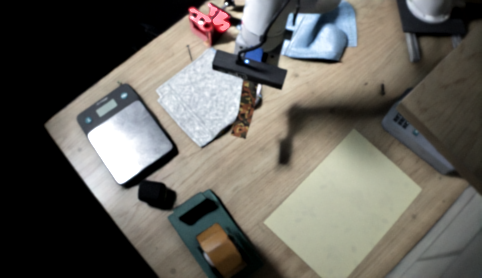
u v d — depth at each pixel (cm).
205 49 107.8
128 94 101.7
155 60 107.0
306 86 104.1
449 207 94.0
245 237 92.6
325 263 90.4
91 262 177.4
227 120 99.4
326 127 100.6
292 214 94.0
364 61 106.3
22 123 178.5
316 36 107.6
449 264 61.8
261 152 98.9
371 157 98.0
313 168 97.5
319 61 106.4
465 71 47.5
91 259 177.9
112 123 98.8
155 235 92.9
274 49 77.3
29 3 222.5
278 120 101.4
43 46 212.9
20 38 215.0
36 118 183.5
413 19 107.4
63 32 215.4
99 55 208.6
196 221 91.7
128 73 106.0
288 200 95.0
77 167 98.2
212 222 91.6
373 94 103.3
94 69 203.9
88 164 98.4
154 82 105.0
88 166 98.2
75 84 201.4
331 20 109.7
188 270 90.4
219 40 108.6
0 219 183.5
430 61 106.2
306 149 99.0
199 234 81.9
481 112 45.8
